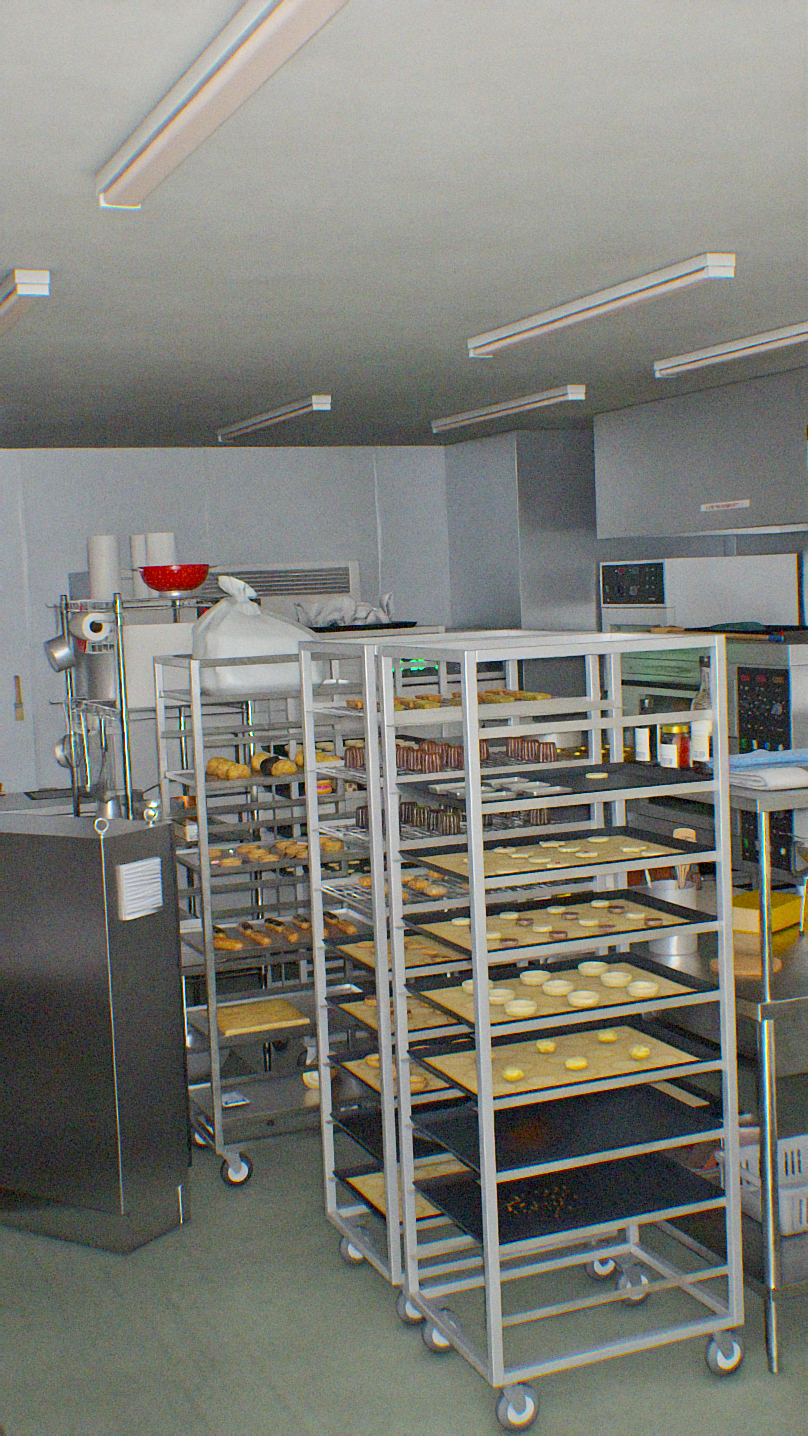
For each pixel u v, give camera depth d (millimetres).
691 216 3224
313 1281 4217
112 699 5672
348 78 2249
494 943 3478
